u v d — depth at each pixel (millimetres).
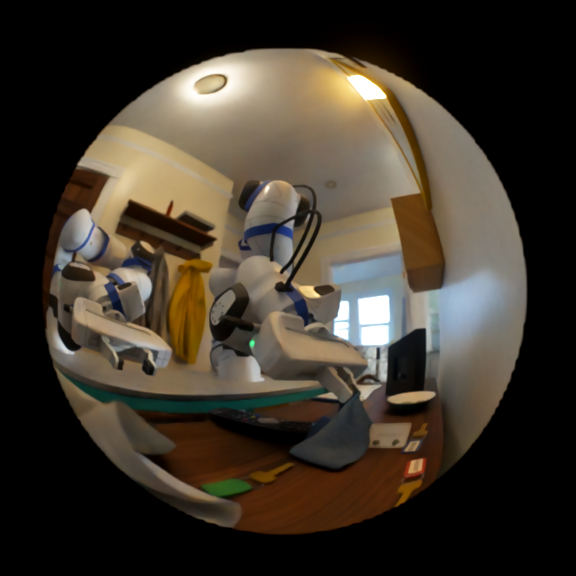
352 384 261
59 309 207
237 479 127
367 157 1844
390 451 171
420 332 433
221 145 1767
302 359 227
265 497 103
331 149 1818
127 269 486
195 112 1263
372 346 1270
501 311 94
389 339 4824
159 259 1482
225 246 2872
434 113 84
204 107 1227
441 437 151
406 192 2252
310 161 2019
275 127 1578
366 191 2395
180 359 1607
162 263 1493
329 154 1891
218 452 188
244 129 1587
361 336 5297
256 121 1496
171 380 516
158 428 210
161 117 1174
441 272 543
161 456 134
